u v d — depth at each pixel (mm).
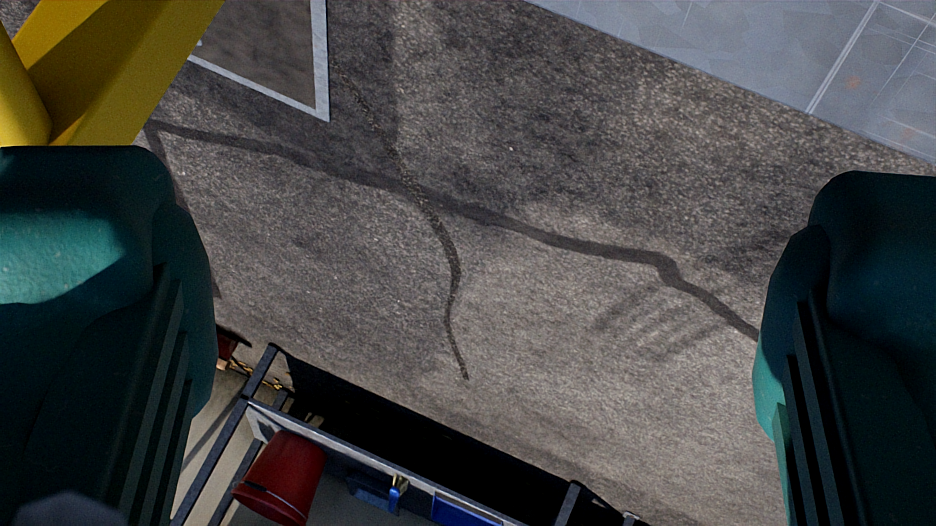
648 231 2281
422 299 3104
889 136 351
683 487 3509
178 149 2938
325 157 2615
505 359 3224
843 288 86
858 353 85
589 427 3408
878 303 85
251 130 2659
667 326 2608
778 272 97
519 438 3789
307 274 3318
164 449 88
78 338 85
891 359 84
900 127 346
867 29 317
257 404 3974
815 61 337
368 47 2141
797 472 91
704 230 2188
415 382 3752
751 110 1820
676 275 2386
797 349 92
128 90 718
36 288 86
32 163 93
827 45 329
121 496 74
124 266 87
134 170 94
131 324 86
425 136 2336
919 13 304
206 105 2648
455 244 2716
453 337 3246
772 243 2125
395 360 3646
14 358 82
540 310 2833
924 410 80
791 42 334
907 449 76
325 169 2669
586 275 2563
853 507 74
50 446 75
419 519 4416
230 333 4189
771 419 100
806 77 344
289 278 3413
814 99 351
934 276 85
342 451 4005
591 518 4246
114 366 82
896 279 85
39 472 73
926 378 82
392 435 4443
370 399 4146
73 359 82
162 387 87
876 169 1813
